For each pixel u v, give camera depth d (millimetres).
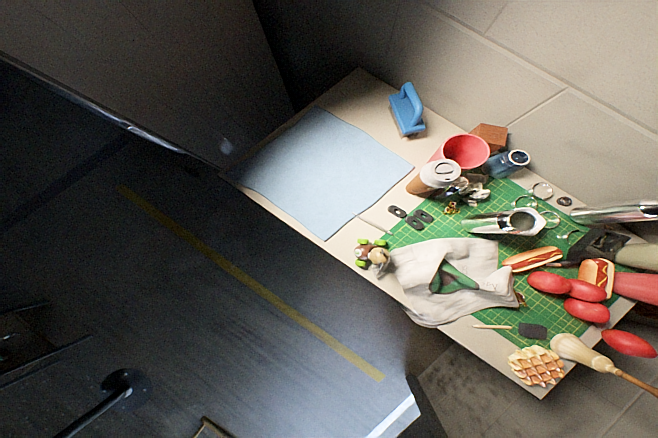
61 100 1370
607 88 244
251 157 411
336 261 1233
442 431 828
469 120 399
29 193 1292
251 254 1240
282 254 1240
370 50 395
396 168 408
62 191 1293
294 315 1196
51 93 1377
